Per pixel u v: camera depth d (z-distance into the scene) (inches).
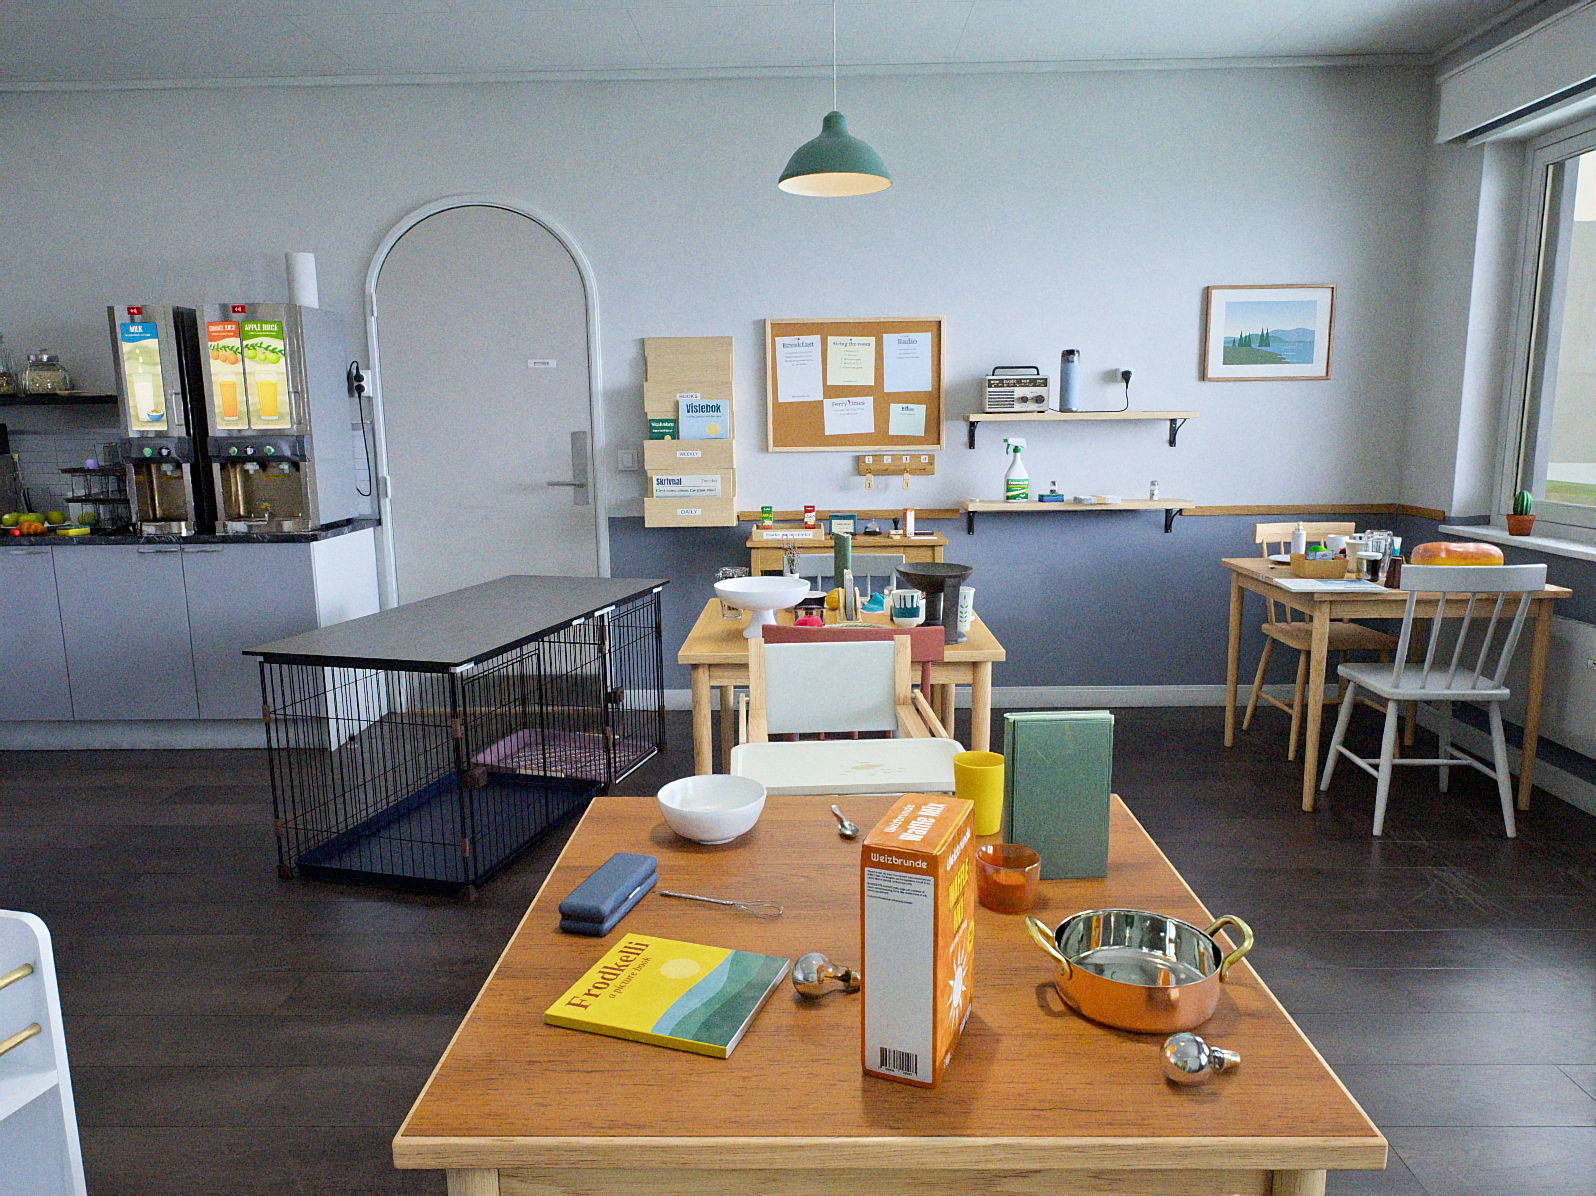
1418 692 129.97
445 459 185.53
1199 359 180.80
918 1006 36.26
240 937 110.13
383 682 191.81
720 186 177.48
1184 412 174.63
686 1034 39.28
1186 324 179.87
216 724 172.73
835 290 179.97
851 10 149.31
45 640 168.48
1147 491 184.72
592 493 186.06
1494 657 152.19
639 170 177.28
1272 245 177.46
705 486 180.67
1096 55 169.72
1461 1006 94.51
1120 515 185.51
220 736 173.06
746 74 173.16
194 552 165.65
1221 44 165.36
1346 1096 36.02
